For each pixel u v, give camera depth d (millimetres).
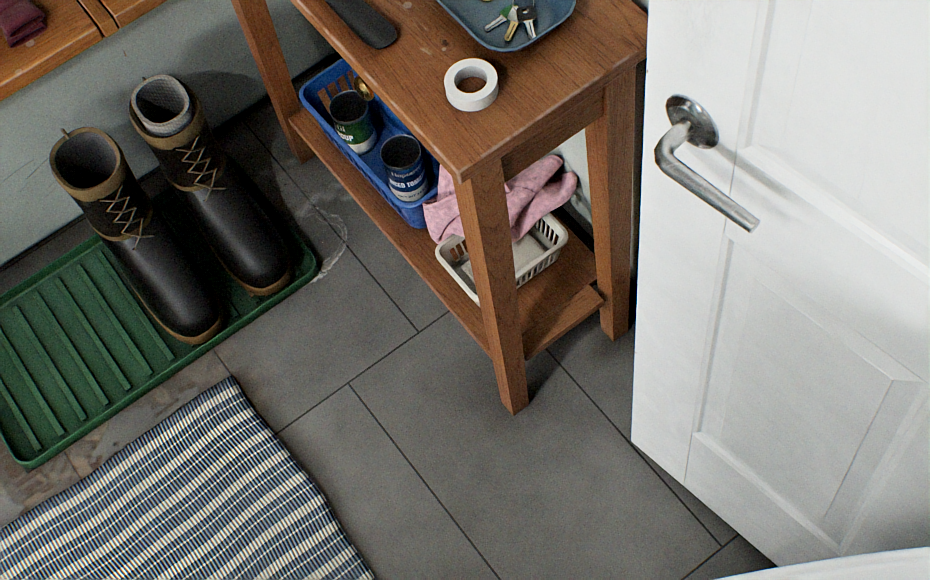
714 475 1802
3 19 1956
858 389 1279
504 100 1371
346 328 2161
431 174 2099
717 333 1461
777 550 1822
